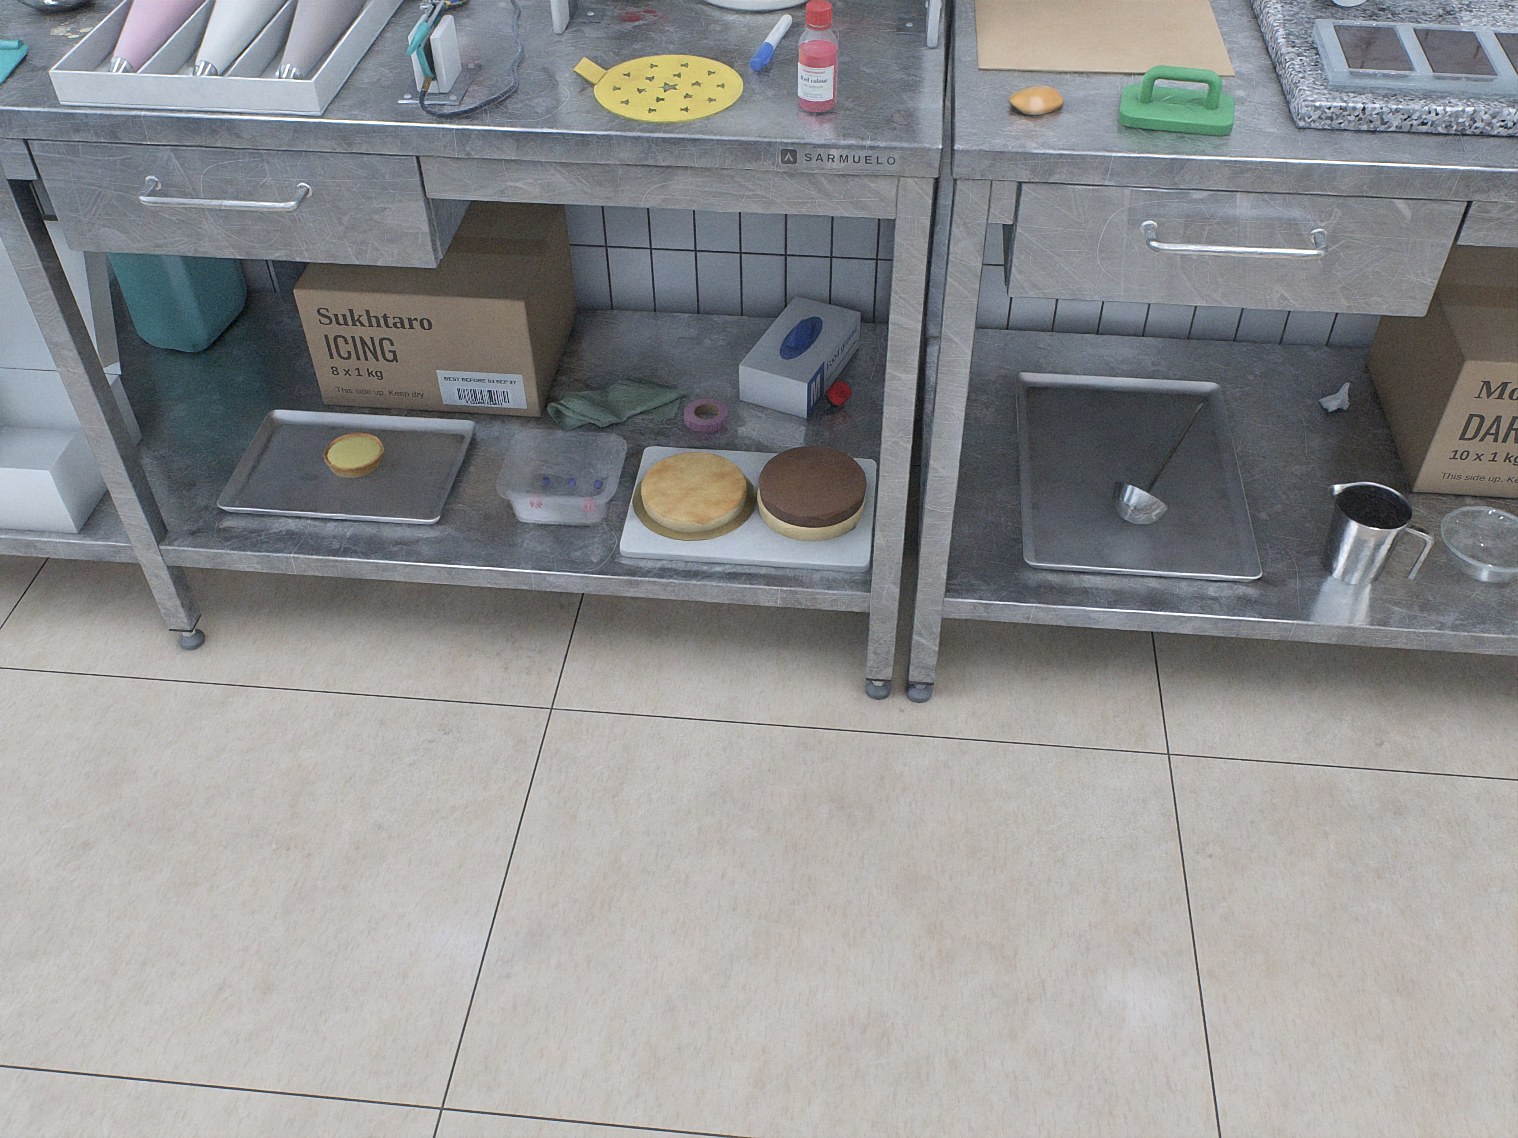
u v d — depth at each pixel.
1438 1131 1.642
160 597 2.129
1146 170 1.493
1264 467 2.169
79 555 2.088
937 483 1.823
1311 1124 1.649
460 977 1.795
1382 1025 1.738
